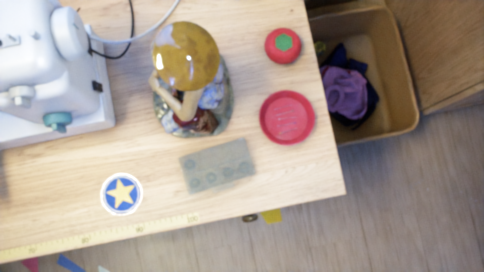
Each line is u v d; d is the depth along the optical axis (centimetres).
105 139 86.3
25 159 85.8
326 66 155.3
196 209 84.8
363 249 158.4
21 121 78.1
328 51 165.8
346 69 158.3
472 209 160.0
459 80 126.6
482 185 161.0
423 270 157.6
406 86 144.8
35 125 78.0
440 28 131.4
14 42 57.0
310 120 85.6
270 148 86.1
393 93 155.8
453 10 122.3
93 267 157.6
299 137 85.4
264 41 88.5
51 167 85.6
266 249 158.4
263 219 159.6
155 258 158.0
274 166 85.7
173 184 85.3
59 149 86.0
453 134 163.1
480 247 158.5
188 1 89.4
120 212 84.5
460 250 158.4
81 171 85.6
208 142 86.2
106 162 85.8
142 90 87.4
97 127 82.3
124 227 84.4
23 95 60.3
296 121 86.2
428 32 139.4
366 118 158.5
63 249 83.9
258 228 159.2
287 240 158.8
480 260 158.0
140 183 85.3
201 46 64.0
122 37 88.6
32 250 83.8
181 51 62.5
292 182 85.4
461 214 159.8
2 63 57.0
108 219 84.6
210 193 85.1
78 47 61.0
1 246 83.9
